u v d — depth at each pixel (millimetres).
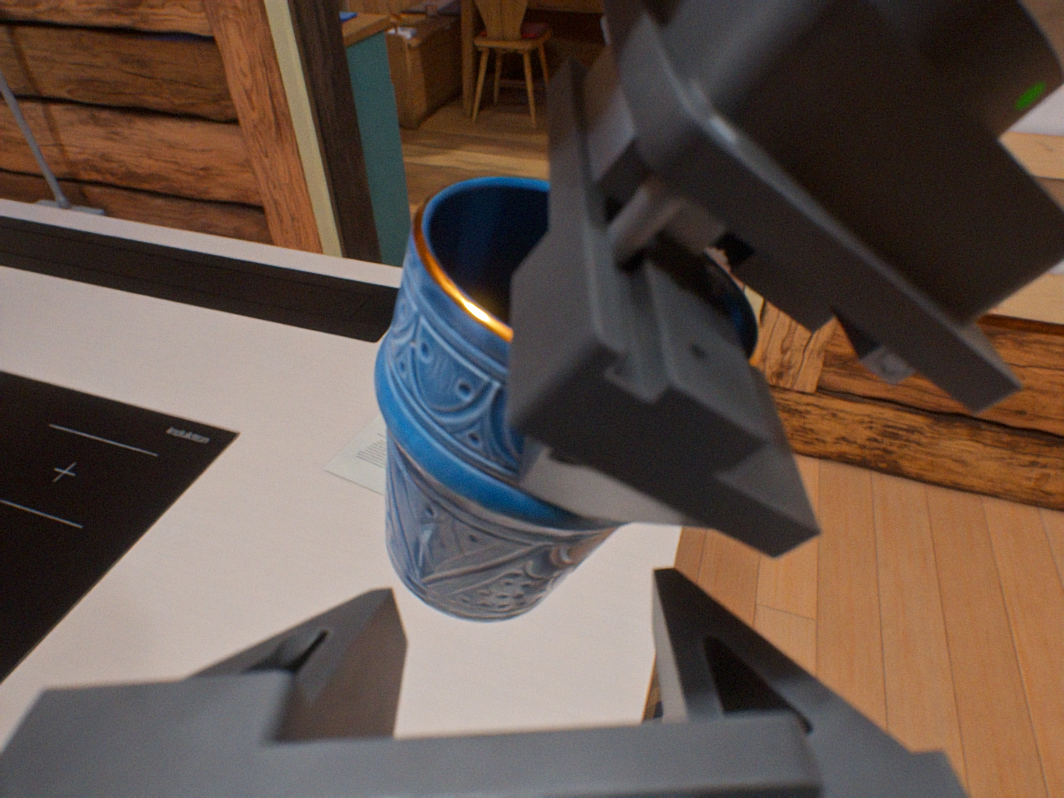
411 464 152
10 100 1946
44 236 969
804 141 82
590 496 111
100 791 68
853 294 85
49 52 1861
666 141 73
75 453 630
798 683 98
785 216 77
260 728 72
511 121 4034
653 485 81
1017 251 93
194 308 819
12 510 578
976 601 1526
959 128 81
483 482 135
